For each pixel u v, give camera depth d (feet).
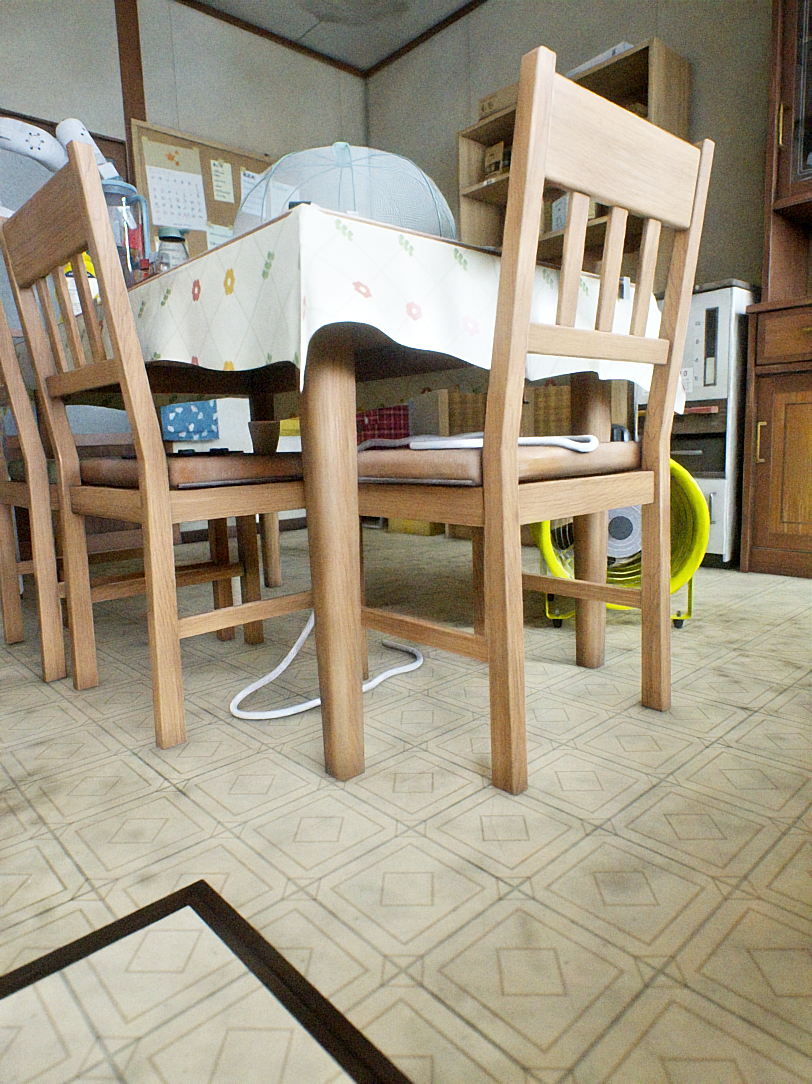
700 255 8.231
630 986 1.823
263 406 6.796
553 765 3.055
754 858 2.345
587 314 3.498
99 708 3.927
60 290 3.450
